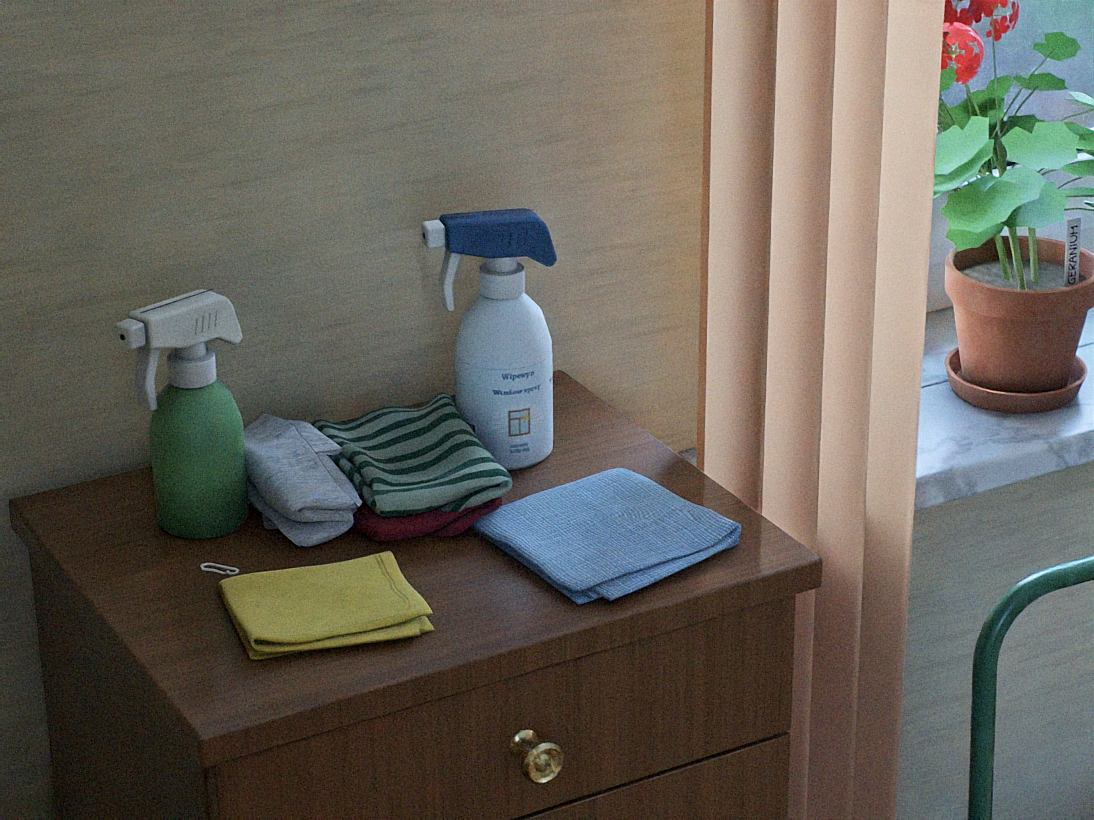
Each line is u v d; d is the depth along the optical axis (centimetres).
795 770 209.5
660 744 176.3
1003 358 220.5
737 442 195.2
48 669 190.0
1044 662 249.6
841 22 187.3
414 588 172.3
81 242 182.3
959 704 245.8
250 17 182.2
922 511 233.6
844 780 212.9
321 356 195.7
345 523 178.0
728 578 173.2
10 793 196.7
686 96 203.4
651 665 173.2
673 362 212.9
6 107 175.7
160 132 182.1
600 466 188.9
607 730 173.4
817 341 192.9
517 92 195.5
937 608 239.4
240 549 177.7
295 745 160.9
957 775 249.5
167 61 180.3
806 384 194.9
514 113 196.1
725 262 190.0
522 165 198.2
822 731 213.0
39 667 193.8
